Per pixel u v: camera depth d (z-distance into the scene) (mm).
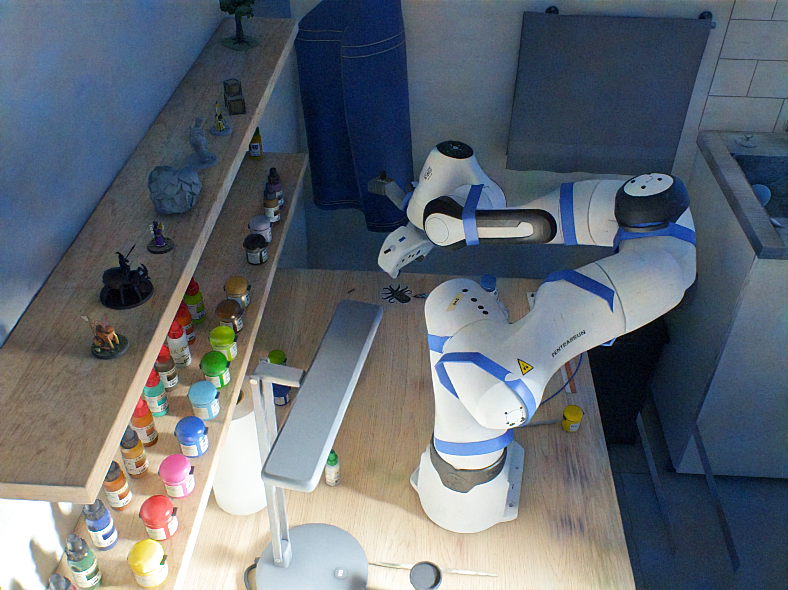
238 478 1186
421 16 1938
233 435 1124
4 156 663
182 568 798
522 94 1984
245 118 1024
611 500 1279
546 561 1189
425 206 1396
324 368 898
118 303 713
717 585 1997
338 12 1899
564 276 1038
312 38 1956
